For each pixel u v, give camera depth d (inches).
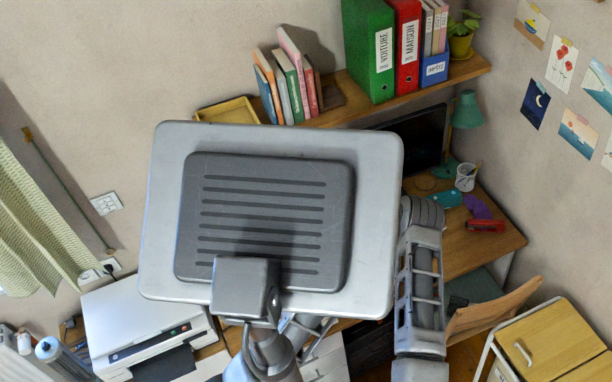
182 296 22.65
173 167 23.15
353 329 86.36
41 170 59.74
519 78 66.79
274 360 23.89
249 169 21.95
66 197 64.08
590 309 71.68
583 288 71.35
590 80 55.42
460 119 70.07
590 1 51.08
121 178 65.99
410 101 79.90
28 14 47.38
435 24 60.54
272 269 20.21
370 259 21.97
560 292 77.18
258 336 22.09
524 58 64.33
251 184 21.89
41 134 56.59
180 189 23.04
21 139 55.82
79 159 61.19
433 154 80.88
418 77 66.15
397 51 60.69
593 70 54.45
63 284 74.20
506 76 69.20
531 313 72.43
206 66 60.31
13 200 53.97
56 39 50.20
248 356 21.66
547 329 70.11
